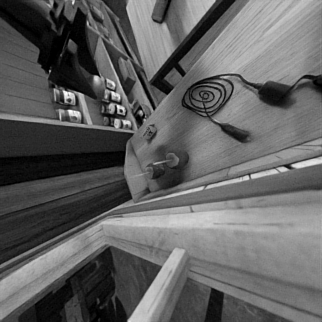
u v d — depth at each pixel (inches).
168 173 17.34
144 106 41.33
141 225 8.15
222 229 4.13
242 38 9.45
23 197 18.56
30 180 20.37
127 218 12.11
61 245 12.63
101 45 38.54
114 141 29.23
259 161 8.31
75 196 23.48
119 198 29.94
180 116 14.54
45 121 16.05
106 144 29.02
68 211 21.70
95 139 24.83
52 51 7.01
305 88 7.62
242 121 10.20
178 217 6.70
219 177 8.96
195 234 4.97
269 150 9.24
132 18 18.16
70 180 24.09
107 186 29.10
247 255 3.67
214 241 4.40
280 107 8.51
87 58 8.89
